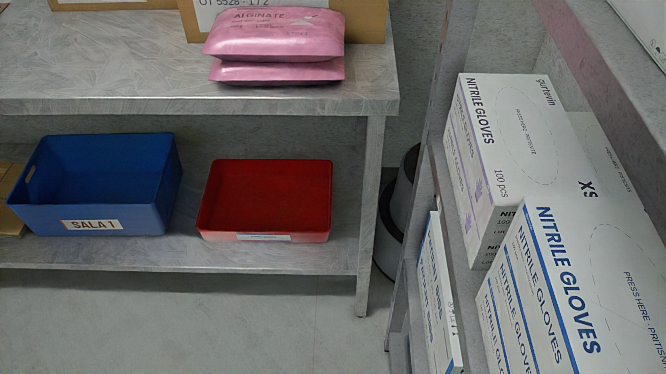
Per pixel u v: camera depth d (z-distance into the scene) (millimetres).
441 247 840
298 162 1560
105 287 1589
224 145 1706
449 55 659
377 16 895
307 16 813
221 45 779
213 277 1615
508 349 448
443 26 652
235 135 1729
